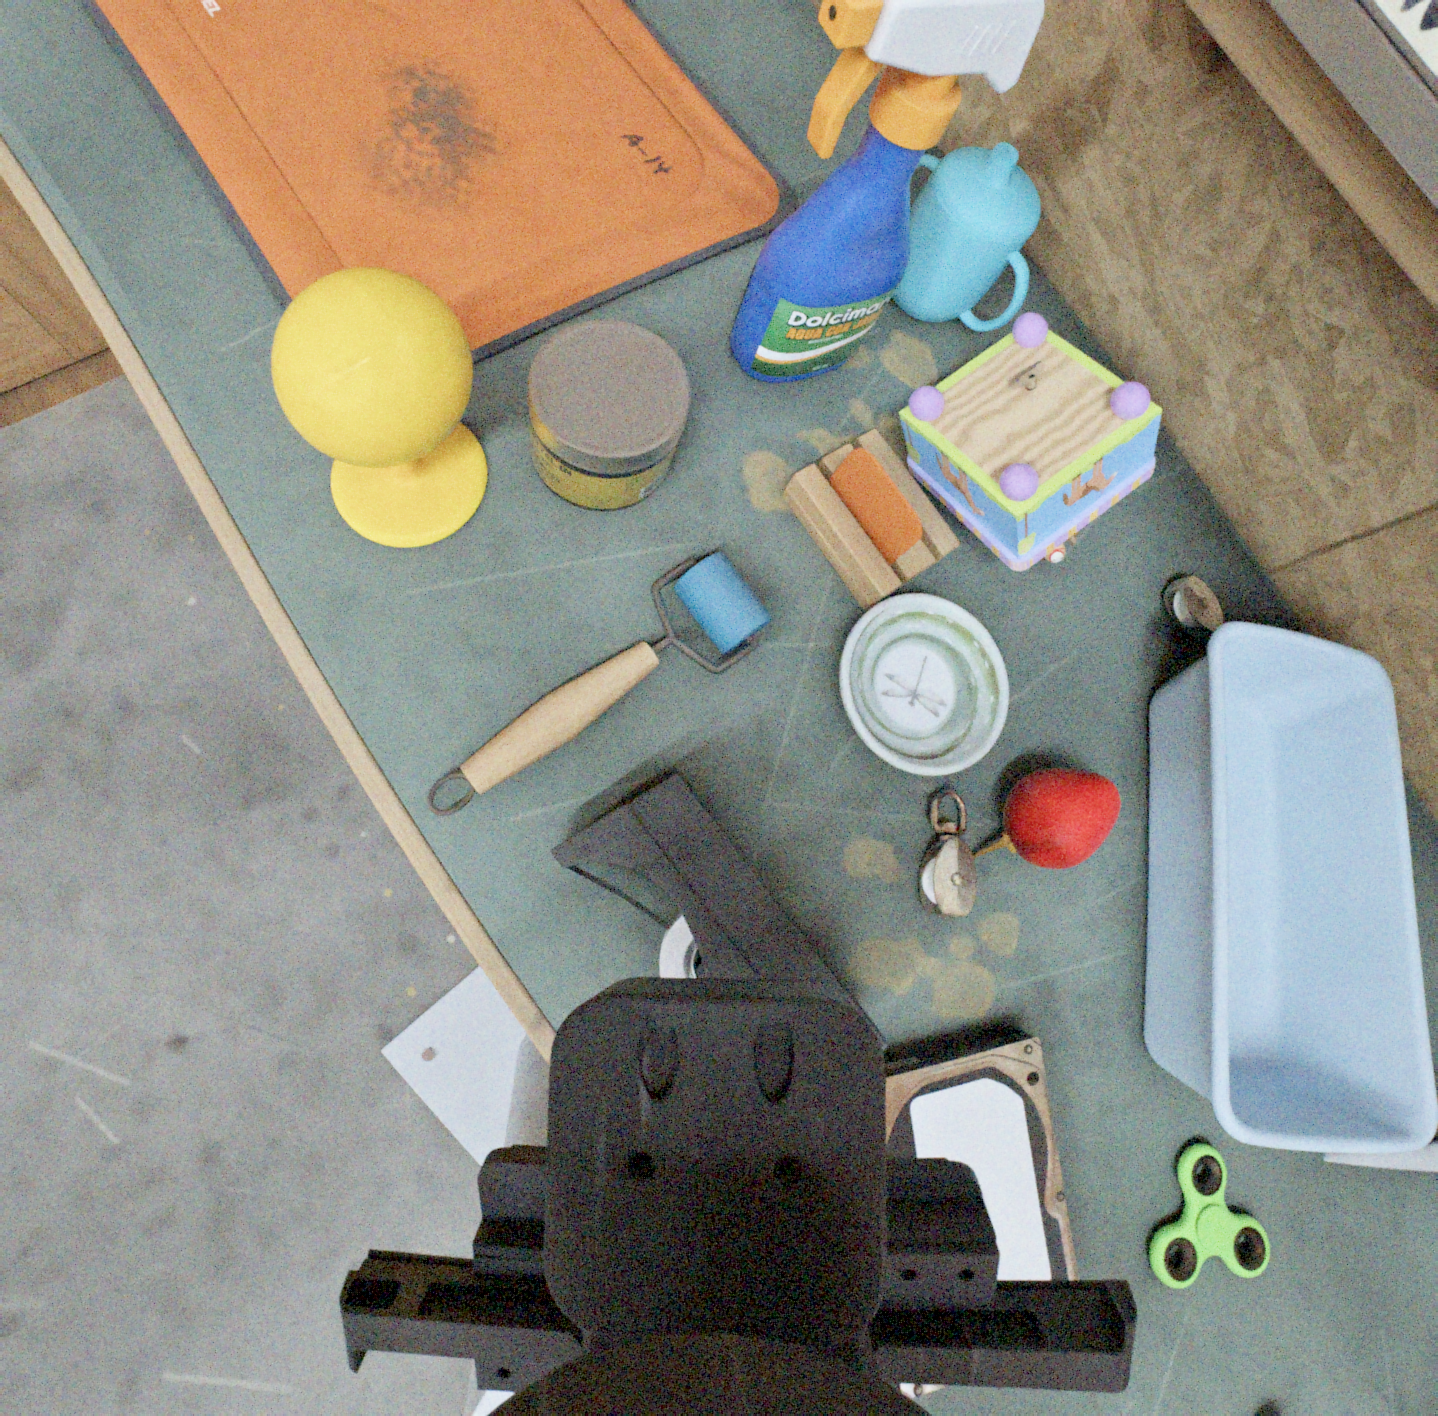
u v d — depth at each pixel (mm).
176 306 385
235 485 372
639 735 387
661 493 417
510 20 463
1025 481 351
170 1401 933
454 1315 155
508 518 397
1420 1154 417
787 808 394
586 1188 100
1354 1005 386
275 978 1067
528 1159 165
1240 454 471
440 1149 1062
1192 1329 376
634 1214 98
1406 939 371
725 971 318
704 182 461
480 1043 1096
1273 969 428
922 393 389
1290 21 209
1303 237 377
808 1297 95
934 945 394
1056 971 404
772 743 400
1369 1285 402
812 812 396
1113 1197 383
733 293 455
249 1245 984
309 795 1133
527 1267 160
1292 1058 407
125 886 1050
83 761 1072
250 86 415
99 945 1026
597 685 365
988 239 394
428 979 1112
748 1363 70
